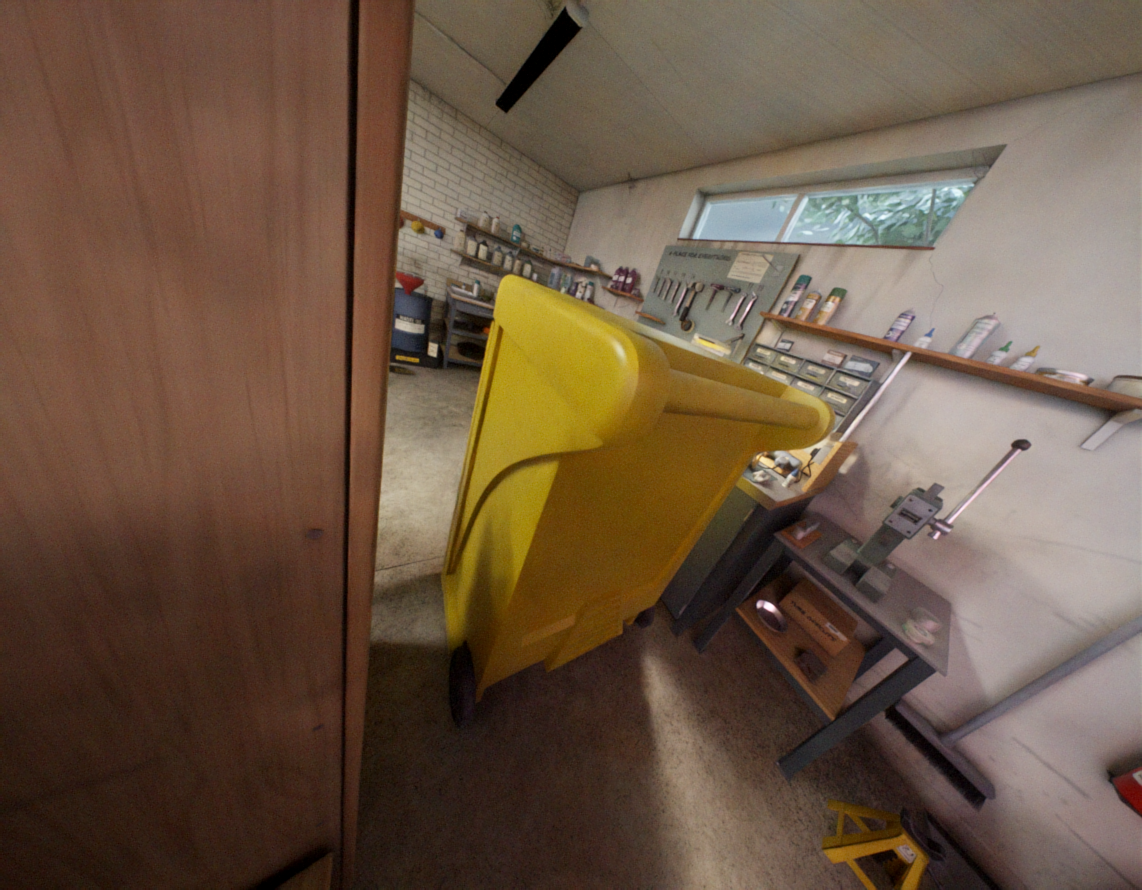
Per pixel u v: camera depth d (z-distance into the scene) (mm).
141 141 93
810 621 1224
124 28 84
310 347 139
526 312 596
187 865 275
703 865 802
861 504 1333
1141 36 813
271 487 159
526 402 602
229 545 162
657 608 1485
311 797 327
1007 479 1024
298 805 321
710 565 1238
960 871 977
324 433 159
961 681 1077
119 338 110
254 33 94
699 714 1126
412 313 2973
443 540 1406
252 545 168
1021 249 1030
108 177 93
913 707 1168
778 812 953
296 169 112
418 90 2616
